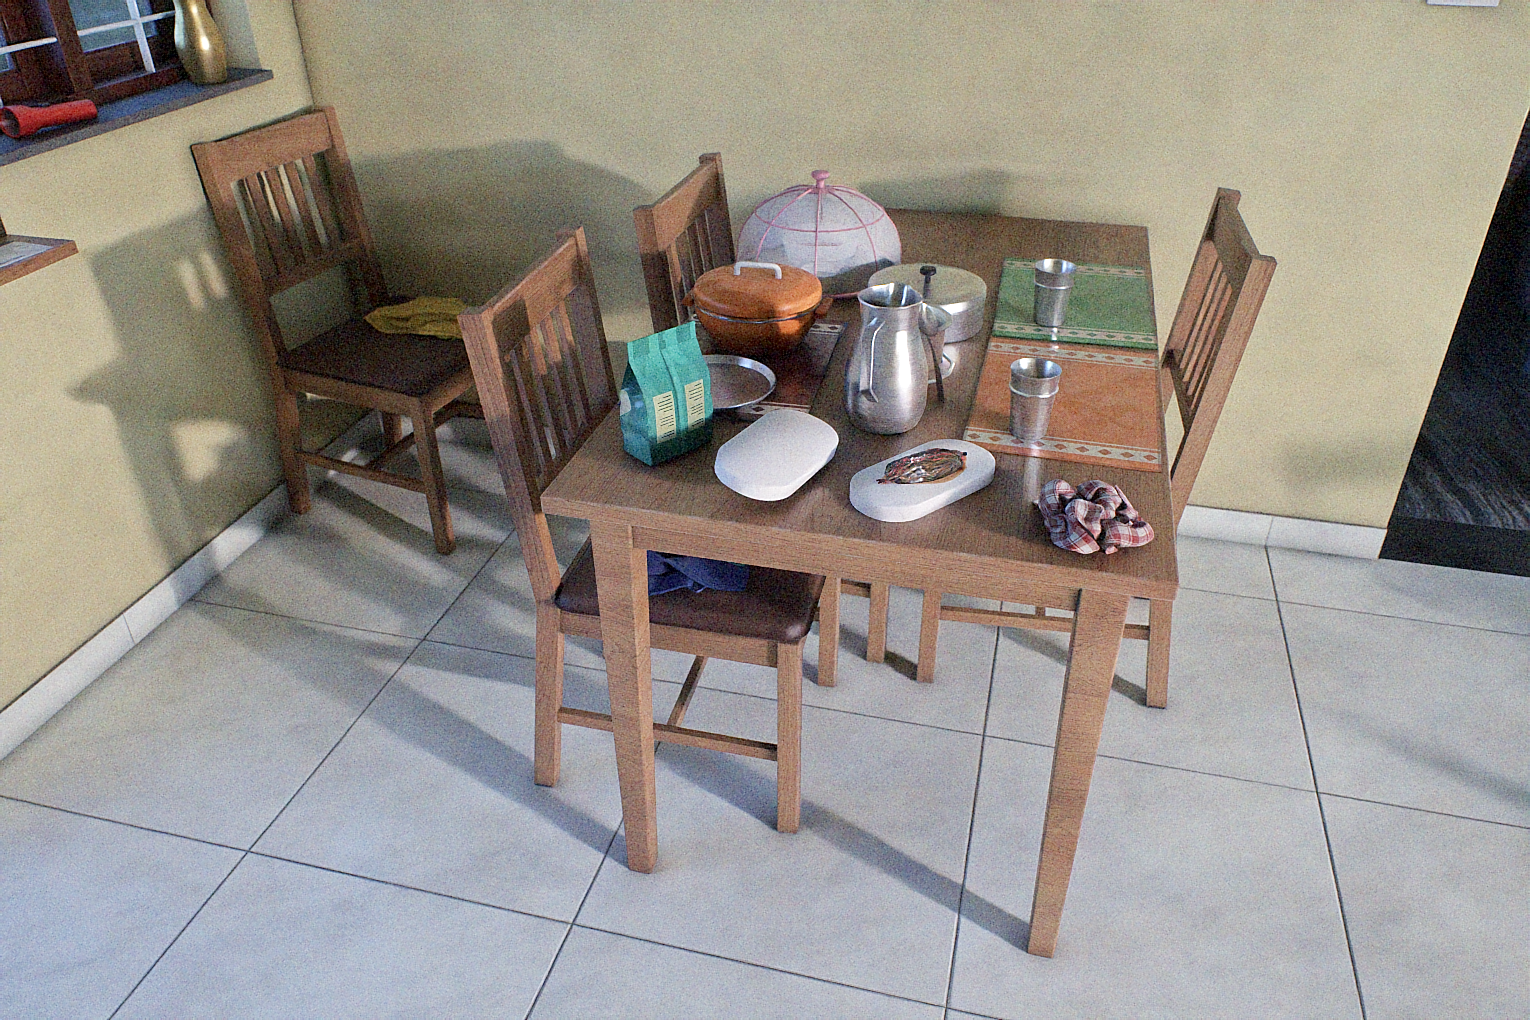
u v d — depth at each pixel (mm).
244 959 1755
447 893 1861
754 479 1408
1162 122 2307
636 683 1665
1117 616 1394
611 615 1607
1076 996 1694
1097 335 1901
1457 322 3898
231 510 2673
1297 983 1711
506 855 1928
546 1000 1692
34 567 2153
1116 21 2234
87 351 2208
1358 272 2361
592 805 2024
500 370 1629
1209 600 2538
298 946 1775
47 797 2046
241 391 2653
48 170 2071
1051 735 2171
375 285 2881
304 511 2866
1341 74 2183
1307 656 2370
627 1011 1676
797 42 2407
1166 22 2213
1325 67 2184
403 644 2417
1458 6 2080
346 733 2185
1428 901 1838
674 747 2148
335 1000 1694
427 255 2909
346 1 2613
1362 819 1988
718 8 2412
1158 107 2295
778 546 1477
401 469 3060
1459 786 2053
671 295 2084
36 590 2165
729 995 1698
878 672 2332
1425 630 2443
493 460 3100
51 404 2143
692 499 1460
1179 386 2104
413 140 2752
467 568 2659
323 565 2672
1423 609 2506
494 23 2551
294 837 1964
